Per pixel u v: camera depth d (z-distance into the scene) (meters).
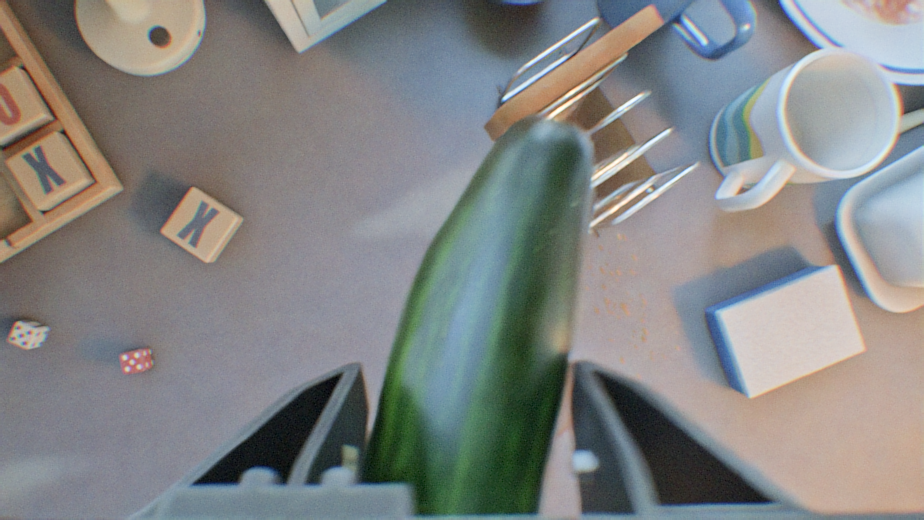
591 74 0.359
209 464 0.090
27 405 0.411
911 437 0.461
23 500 0.411
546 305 0.108
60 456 0.413
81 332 0.413
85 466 0.414
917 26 0.450
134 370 0.401
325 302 0.426
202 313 0.420
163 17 0.395
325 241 0.426
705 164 0.446
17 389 0.410
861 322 0.457
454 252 0.112
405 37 0.428
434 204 0.431
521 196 0.111
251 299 0.422
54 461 0.413
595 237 0.440
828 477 0.456
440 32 0.430
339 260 0.426
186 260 0.418
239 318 0.422
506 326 0.106
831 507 0.457
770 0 0.449
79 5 0.395
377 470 0.110
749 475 0.086
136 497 0.417
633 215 0.442
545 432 0.108
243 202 0.421
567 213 0.112
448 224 0.117
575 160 0.115
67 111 0.396
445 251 0.114
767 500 0.084
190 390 0.419
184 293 0.418
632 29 0.317
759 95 0.379
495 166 0.116
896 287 0.449
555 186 0.112
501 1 0.399
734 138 0.405
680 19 0.414
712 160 0.447
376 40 0.427
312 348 0.426
